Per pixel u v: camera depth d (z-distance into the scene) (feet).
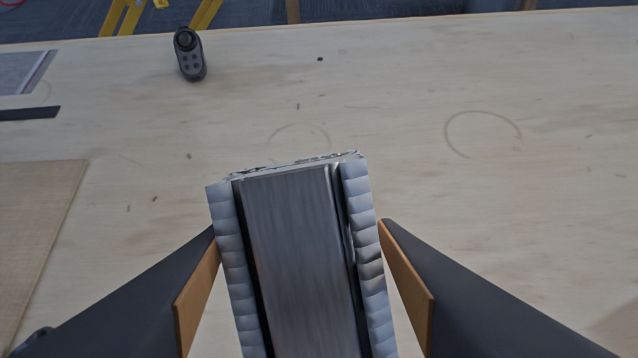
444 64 1.766
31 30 7.795
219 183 0.450
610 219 1.249
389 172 1.413
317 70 1.789
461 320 0.278
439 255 0.396
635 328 1.046
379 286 0.445
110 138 1.597
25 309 1.173
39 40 7.550
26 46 2.057
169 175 1.461
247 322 0.451
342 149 1.492
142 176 1.465
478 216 1.283
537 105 1.578
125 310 0.295
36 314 1.162
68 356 0.241
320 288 0.437
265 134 1.562
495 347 0.245
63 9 8.232
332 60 1.828
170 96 1.736
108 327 0.273
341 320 0.441
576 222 1.250
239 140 1.550
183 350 0.321
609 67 1.696
